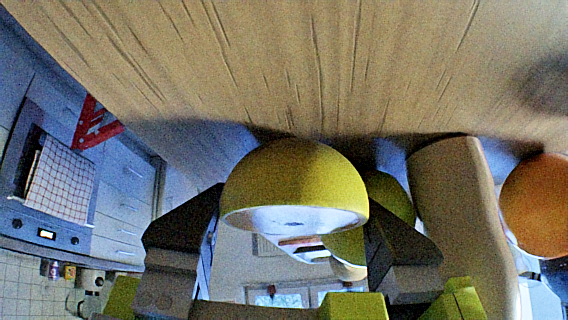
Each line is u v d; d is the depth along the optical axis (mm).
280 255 2665
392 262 112
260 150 132
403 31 90
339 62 104
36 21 67
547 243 168
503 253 130
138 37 84
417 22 86
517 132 168
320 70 108
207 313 95
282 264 2670
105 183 1456
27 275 1218
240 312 97
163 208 1962
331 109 133
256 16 82
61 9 66
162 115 126
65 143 1148
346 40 94
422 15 83
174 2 74
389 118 144
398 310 109
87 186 1205
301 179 115
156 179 2028
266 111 131
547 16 76
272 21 85
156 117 127
